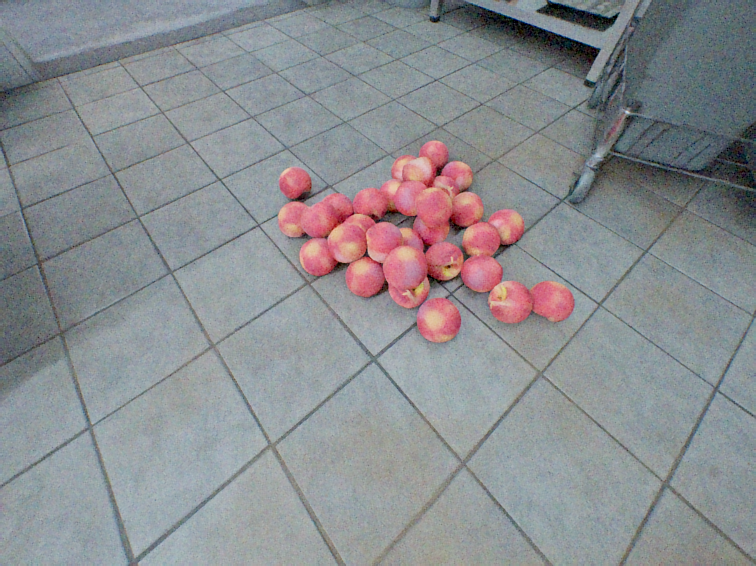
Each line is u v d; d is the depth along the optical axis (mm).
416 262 522
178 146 909
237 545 422
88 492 453
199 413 512
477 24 1418
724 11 497
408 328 598
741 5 485
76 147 900
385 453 482
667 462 477
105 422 504
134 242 710
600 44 1019
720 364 561
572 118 998
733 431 502
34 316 606
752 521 439
